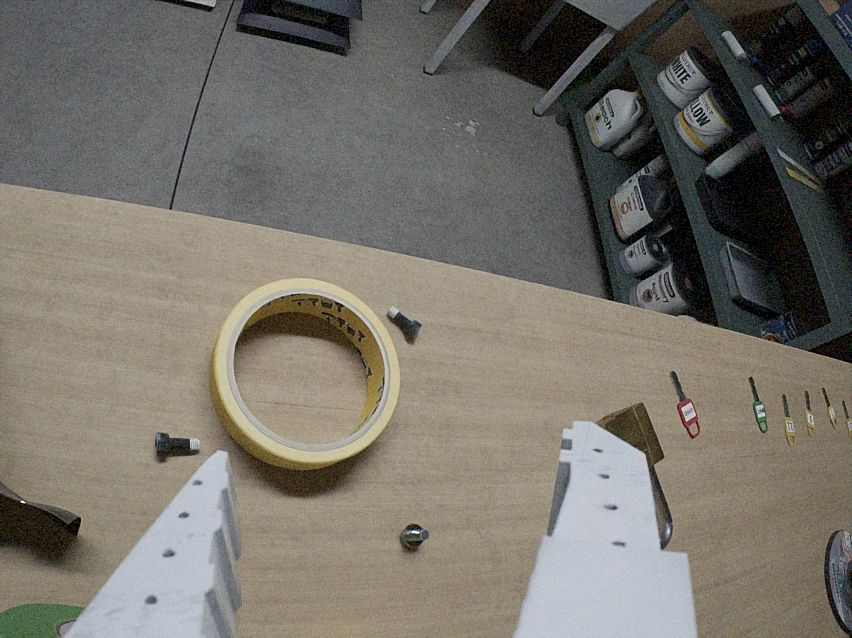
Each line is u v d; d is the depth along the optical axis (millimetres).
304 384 274
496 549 288
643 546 68
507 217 1736
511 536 296
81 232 242
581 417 354
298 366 276
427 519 277
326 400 276
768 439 465
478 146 1808
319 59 1622
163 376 240
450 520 282
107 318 236
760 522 415
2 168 1011
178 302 257
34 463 195
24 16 1164
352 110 1599
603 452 97
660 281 1577
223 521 77
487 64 2051
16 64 1107
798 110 1410
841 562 457
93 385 221
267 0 1485
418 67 1835
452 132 1774
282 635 219
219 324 263
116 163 1169
